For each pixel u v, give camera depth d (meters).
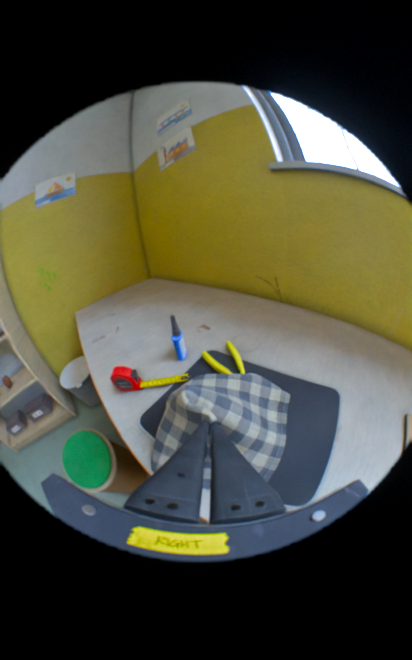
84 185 0.502
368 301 0.276
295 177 0.256
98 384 0.292
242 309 0.519
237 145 0.278
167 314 0.553
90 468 0.238
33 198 0.270
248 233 0.500
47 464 0.266
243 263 0.585
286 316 0.446
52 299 0.654
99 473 0.232
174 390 0.272
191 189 0.535
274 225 0.416
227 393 0.201
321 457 0.104
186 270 0.844
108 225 0.775
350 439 0.101
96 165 0.462
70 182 0.413
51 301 0.652
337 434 0.124
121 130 0.341
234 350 0.323
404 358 0.132
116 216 0.786
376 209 0.112
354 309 0.330
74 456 0.257
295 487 0.080
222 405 0.163
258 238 0.485
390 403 0.090
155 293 0.781
